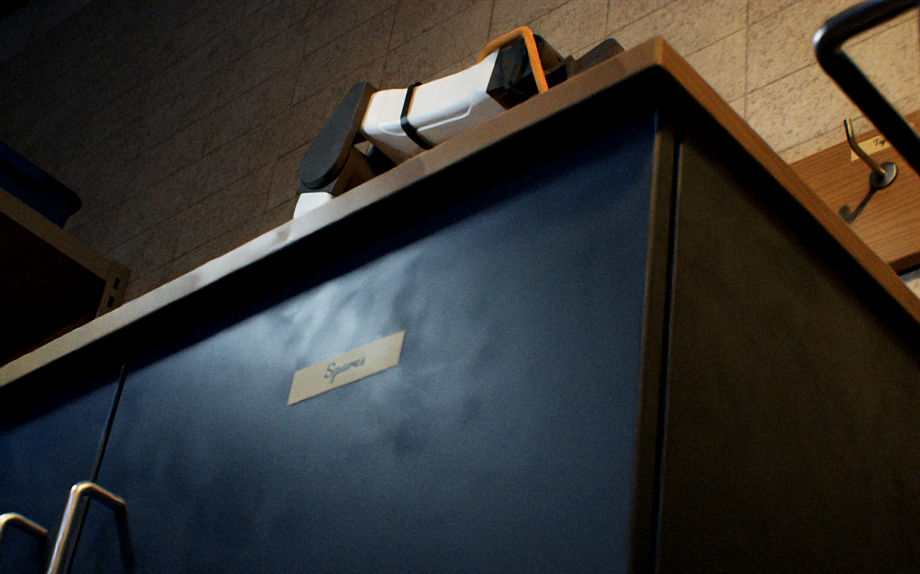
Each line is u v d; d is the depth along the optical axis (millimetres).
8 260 2711
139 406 1190
